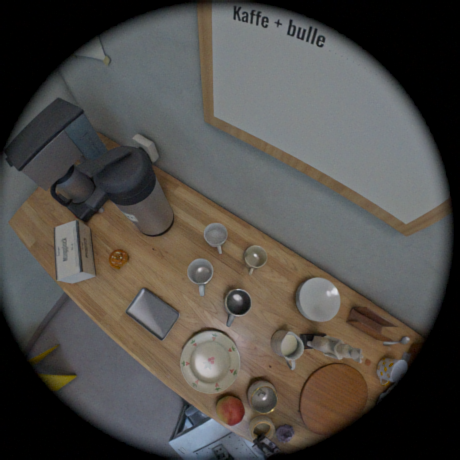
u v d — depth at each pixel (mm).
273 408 519
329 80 239
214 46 288
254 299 690
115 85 554
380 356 616
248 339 644
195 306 680
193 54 338
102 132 942
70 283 697
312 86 260
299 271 726
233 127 417
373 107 231
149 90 492
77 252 648
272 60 261
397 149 252
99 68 520
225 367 576
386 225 391
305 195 478
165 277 713
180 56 356
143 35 349
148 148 689
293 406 569
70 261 636
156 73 428
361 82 216
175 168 789
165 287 700
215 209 811
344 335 646
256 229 782
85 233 721
